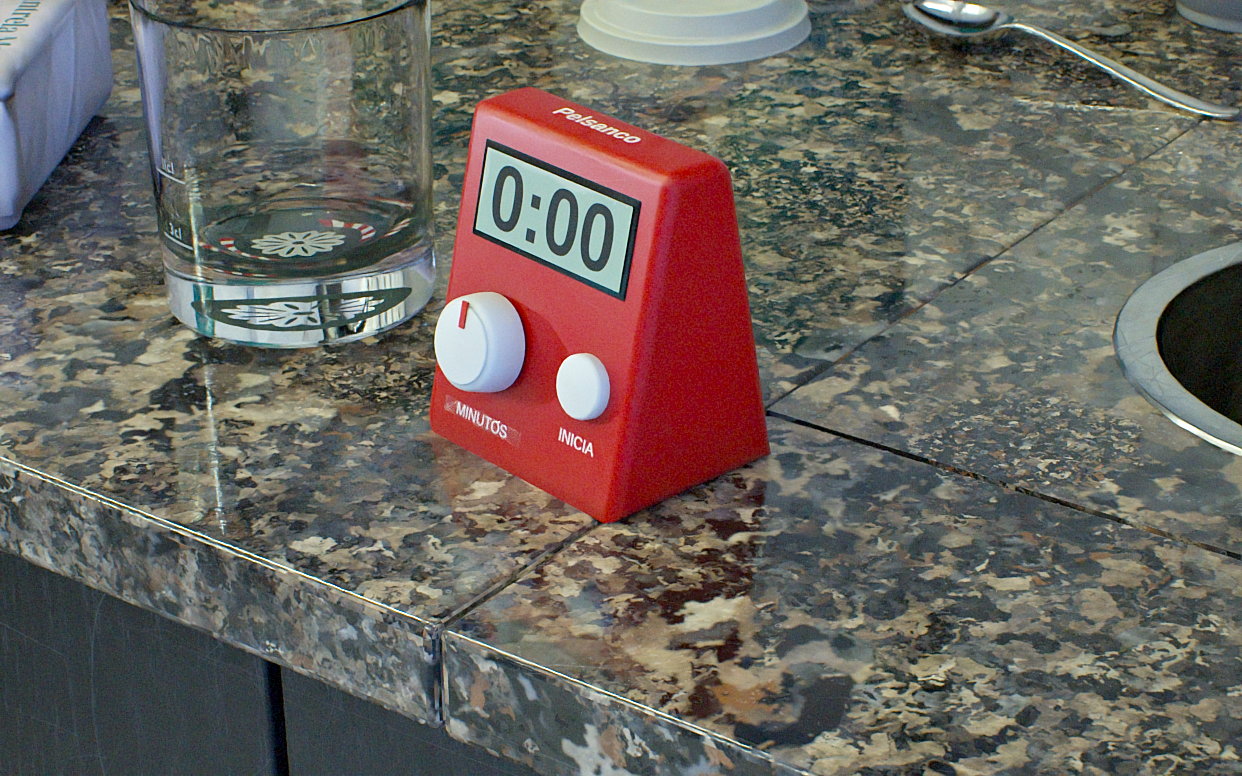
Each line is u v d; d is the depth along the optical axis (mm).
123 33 1002
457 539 660
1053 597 632
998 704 592
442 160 884
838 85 943
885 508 672
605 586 639
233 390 735
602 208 655
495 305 678
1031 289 788
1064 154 882
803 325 767
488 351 674
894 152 885
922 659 609
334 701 699
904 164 876
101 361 752
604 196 654
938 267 802
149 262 813
